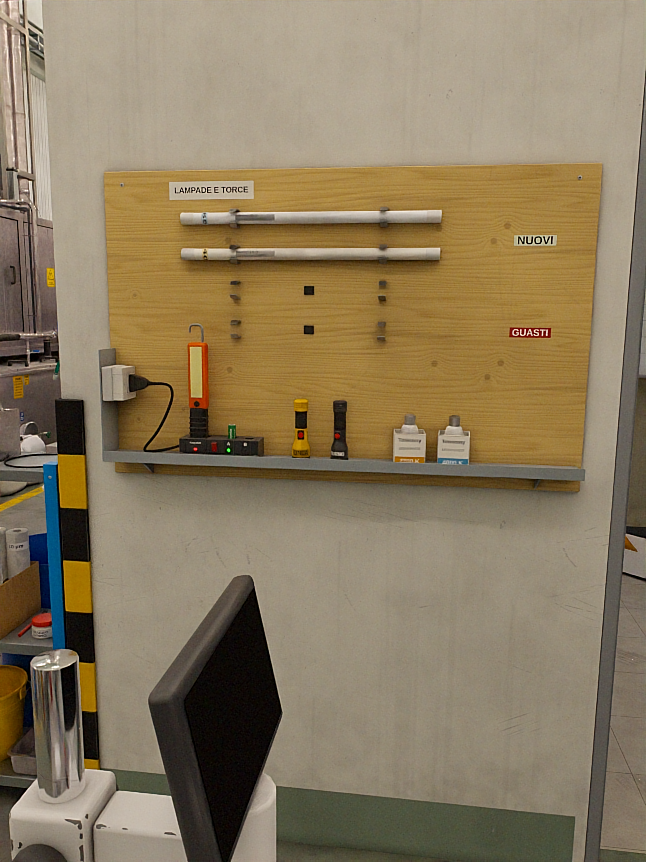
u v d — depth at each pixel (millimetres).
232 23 1591
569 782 1763
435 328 1623
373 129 1585
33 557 2461
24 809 493
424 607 1744
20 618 2041
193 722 402
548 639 1713
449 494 1691
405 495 1706
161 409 1746
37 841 491
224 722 447
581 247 1552
